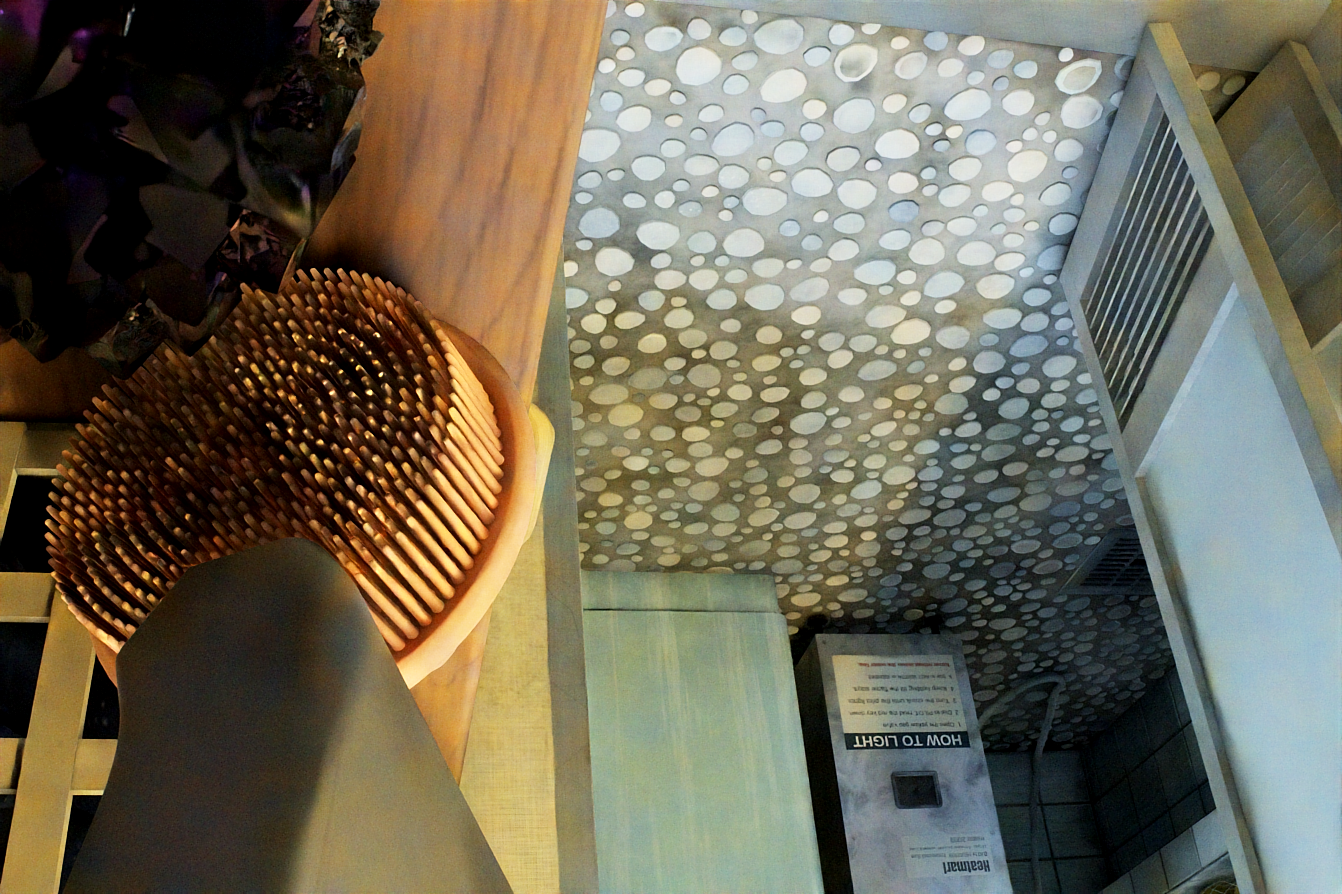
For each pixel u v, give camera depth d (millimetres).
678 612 1982
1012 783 2709
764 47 1256
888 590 2132
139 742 107
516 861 644
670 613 1979
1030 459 1868
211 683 113
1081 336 1479
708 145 1353
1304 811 1057
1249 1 1247
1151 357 1319
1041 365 1695
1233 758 1182
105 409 250
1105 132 1382
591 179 1373
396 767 114
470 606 224
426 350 233
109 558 227
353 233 254
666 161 1365
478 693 688
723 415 1718
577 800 667
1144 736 2553
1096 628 2321
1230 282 1123
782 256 1494
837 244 1482
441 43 221
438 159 241
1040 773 2574
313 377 239
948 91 1321
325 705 105
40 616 259
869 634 2145
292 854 89
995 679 2445
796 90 1301
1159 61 1230
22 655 299
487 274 266
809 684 2144
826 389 1697
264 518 232
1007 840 2638
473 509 235
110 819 97
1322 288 1201
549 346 819
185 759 102
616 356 1609
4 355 272
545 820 658
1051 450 1849
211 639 124
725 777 1854
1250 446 1126
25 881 225
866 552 2029
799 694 2191
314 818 94
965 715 2096
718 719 1900
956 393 1728
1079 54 1295
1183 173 1233
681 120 1320
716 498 1878
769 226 1454
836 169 1391
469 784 661
